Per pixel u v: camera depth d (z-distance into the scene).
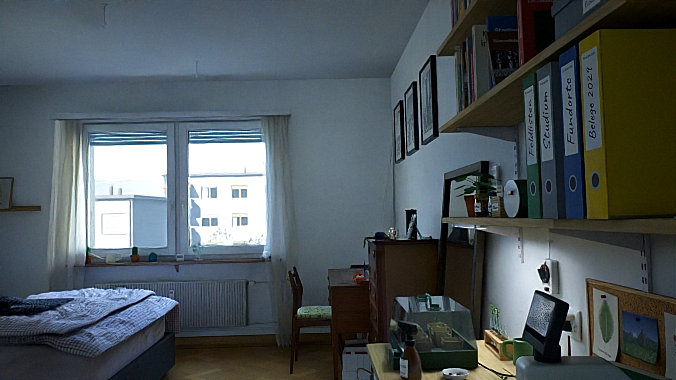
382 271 3.380
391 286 3.377
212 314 5.547
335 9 3.873
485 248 2.605
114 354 3.466
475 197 2.047
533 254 2.017
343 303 4.174
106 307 3.819
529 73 1.333
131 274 5.677
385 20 4.116
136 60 4.985
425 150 4.017
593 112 0.949
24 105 5.746
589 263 1.597
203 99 5.789
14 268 5.655
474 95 1.820
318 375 4.454
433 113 3.568
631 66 0.925
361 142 5.801
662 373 1.245
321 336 5.667
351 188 5.773
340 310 4.170
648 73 0.926
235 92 5.800
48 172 5.714
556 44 1.148
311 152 5.784
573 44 1.109
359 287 4.176
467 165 2.756
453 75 3.139
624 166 0.915
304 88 5.818
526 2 1.370
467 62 1.874
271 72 5.510
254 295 5.693
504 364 1.878
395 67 5.437
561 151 1.111
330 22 4.130
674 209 0.915
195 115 5.664
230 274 5.699
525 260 2.097
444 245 3.208
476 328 2.474
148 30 4.207
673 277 1.217
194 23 4.081
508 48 1.631
